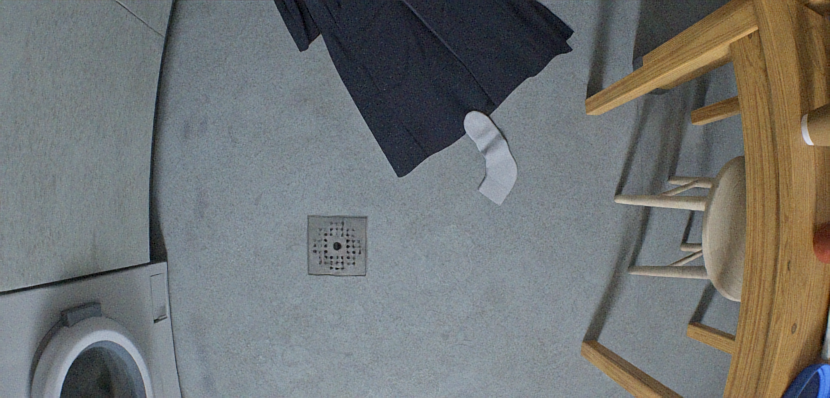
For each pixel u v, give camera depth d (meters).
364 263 1.098
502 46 1.119
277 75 1.120
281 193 1.104
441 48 1.116
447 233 1.104
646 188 1.116
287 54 1.124
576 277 1.101
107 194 0.786
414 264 1.098
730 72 1.143
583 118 1.124
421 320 1.091
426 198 1.108
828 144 0.329
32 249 0.525
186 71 1.119
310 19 1.122
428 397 1.079
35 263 0.530
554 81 1.129
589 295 1.099
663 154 1.123
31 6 0.464
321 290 1.092
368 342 1.086
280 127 1.113
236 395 1.071
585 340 1.091
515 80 1.111
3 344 0.409
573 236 1.107
